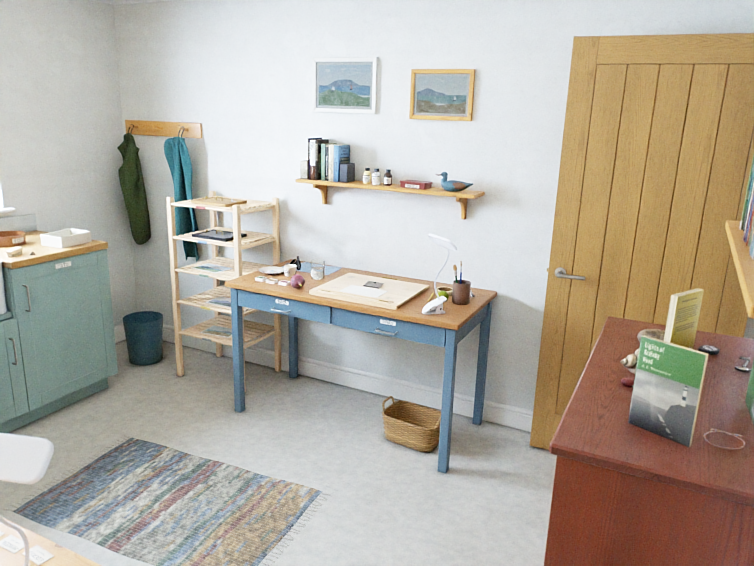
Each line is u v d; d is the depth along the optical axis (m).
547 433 3.137
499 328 3.303
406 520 2.593
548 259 3.101
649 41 2.549
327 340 3.836
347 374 3.807
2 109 3.463
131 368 3.997
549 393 3.083
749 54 2.417
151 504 2.640
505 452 3.137
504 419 3.395
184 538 2.441
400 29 3.177
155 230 4.289
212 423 3.336
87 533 2.454
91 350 3.490
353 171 3.407
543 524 2.594
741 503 1.084
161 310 4.443
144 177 4.222
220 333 3.808
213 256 4.034
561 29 2.834
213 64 3.752
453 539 2.487
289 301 3.125
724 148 2.526
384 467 2.974
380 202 3.453
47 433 3.187
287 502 2.682
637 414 1.291
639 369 1.272
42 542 1.299
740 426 1.310
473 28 3.011
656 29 2.665
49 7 3.620
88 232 3.431
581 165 2.772
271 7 3.485
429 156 3.262
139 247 4.398
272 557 2.357
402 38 3.183
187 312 4.329
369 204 3.487
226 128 3.817
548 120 2.950
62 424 3.280
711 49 2.466
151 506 2.626
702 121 2.537
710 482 1.104
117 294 4.376
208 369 4.016
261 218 3.852
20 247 3.129
